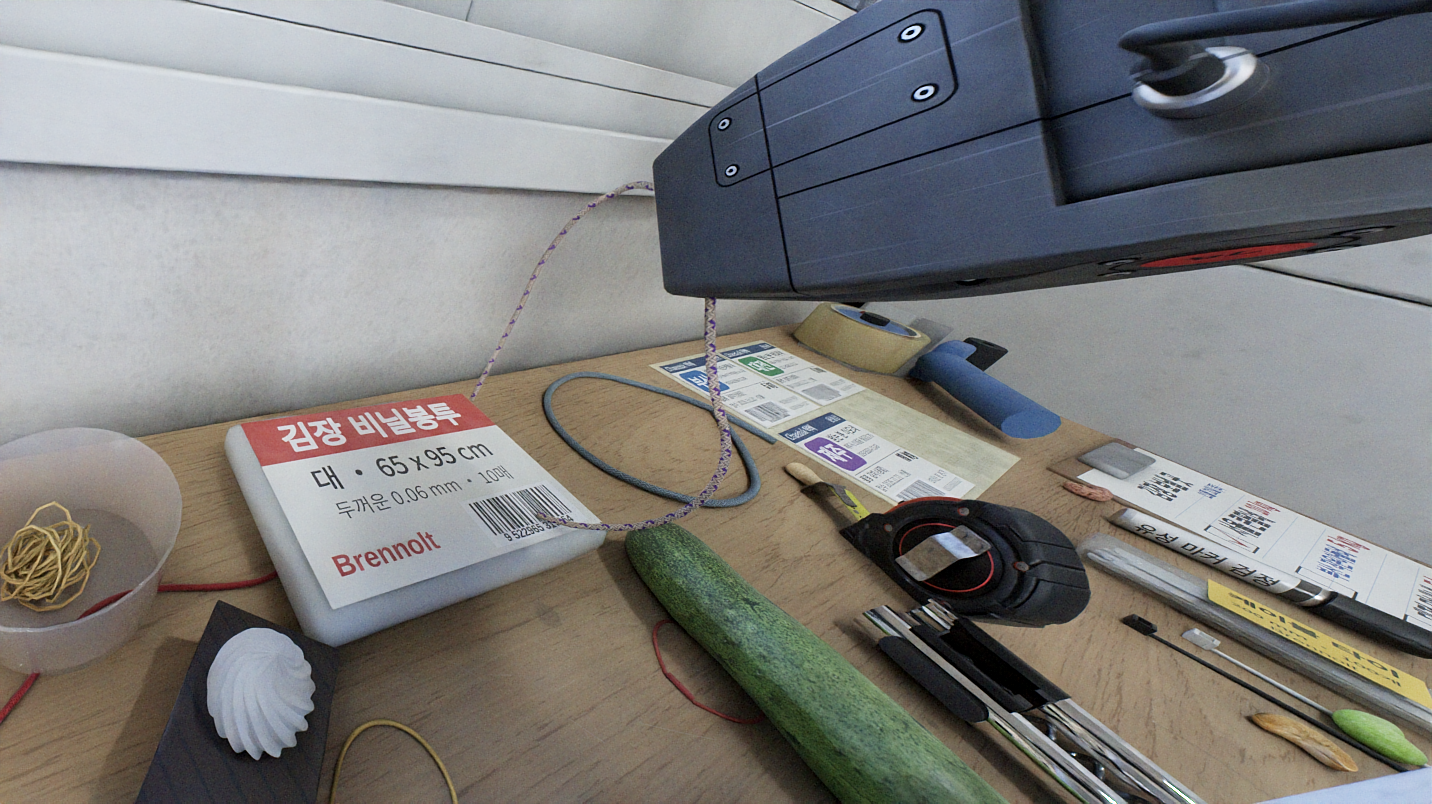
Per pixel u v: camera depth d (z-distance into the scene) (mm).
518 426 389
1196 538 375
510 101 302
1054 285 139
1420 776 76
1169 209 98
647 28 332
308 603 212
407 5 259
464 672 222
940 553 288
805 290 150
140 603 190
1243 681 283
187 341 312
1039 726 243
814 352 623
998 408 490
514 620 248
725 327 668
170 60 216
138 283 274
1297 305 497
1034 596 256
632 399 452
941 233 124
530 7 289
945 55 124
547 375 466
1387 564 409
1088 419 604
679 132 385
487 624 244
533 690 220
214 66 224
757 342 619
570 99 320
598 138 337
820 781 207
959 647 262
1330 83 87
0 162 213
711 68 381
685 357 547
